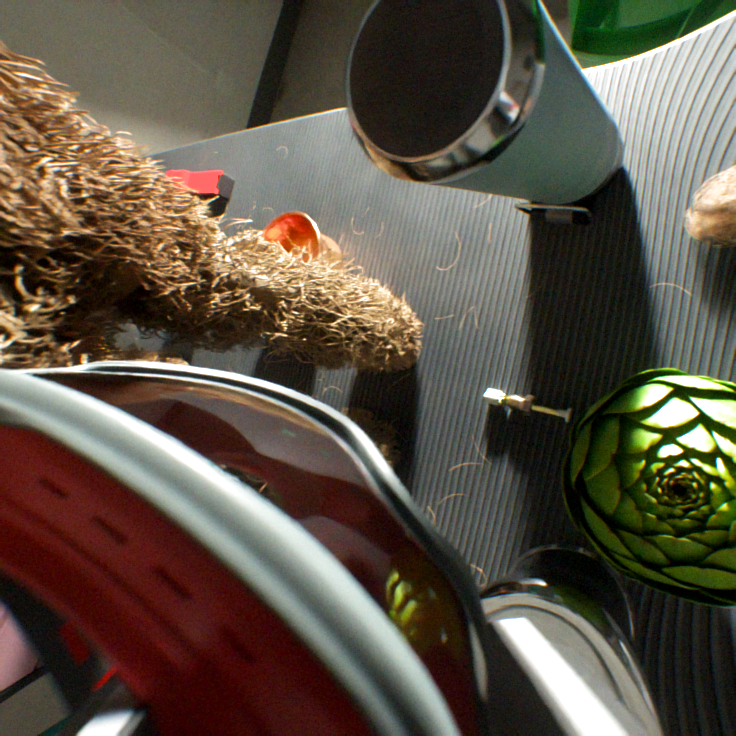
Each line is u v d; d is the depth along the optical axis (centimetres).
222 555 5.6
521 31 12.5
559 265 33.5
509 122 13.8
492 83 13.2
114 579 5.9
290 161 53.1
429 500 37.2
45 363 12.0
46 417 6.4
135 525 5.9
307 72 180.4
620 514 18.6
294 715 5.3
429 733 5.3
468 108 13.9
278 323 24.3
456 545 35.3
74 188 14.2
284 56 188.5
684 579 17.6
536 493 32.4
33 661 107.6
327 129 50.1
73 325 15.3
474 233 37.9
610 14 63.4
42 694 153.4
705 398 18.0
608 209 31.8
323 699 5.3
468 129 14.1
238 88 174.1
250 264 23.5
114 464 6.0
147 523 5.9
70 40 124.8
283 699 5.4
